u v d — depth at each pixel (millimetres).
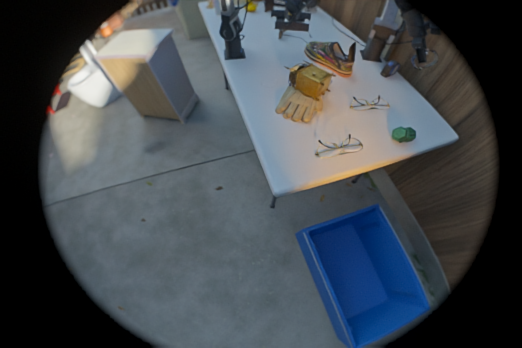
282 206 1241
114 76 1160
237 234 1157
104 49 1031
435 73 694
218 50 834
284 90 701
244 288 1017
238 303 979
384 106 672
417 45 475
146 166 1371
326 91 702
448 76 646
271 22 969
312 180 532
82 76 1476
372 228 1002
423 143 597
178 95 1394
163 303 964
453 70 614
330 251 1108
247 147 1454
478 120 589
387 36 692
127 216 1194
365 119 639
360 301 975
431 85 733
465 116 639
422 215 996
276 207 1238
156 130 1528
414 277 779
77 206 1213
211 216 1207
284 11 658
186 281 1026
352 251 1106
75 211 1195
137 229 1157
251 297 995
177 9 1870
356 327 813
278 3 1063
